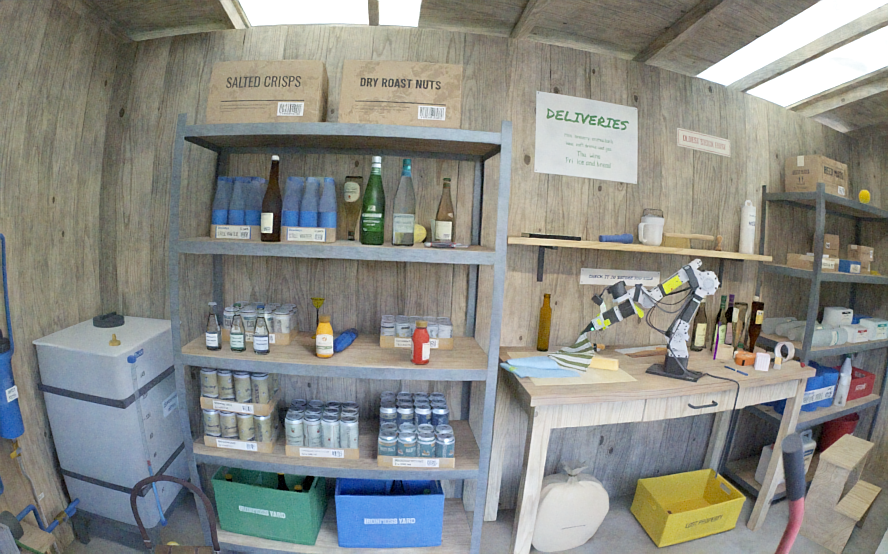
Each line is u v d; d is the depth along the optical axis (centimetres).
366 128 138.3
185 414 140.2
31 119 111.6
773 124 205.8
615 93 193.3
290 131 135.6
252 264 183.1
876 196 205.0
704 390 146.0
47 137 123.9
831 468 144.3
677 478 199.9
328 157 182.3
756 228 209.9
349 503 155.3
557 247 179.7
